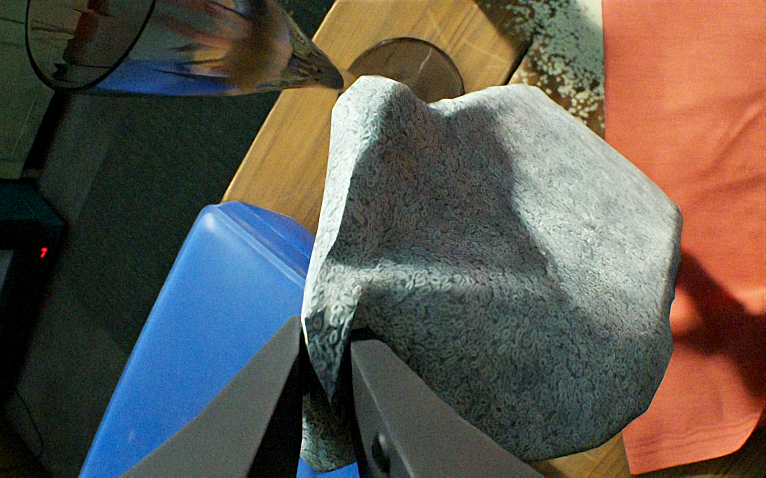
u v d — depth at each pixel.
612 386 0.148
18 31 1.423
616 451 0.346
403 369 0.103
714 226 0.323
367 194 0.125
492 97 0.210
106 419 0.382
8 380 1.833
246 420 0.087
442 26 0.382
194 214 1.559
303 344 0.121
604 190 0.219
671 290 0.189
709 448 0.321
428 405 0.093
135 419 0.368
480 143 0.179
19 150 1.647
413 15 0.388
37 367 1.818
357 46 0.402
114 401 0.378
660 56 0.332
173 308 0.354
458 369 0.128
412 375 0.101
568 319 0.145
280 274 0.331
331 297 0.113
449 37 0.380
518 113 0.220
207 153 1.544
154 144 1.608
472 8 0.375
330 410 0.116
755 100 0.310
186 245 0.356
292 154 0.420
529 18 0.362
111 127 1.675
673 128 0.330
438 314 0.124
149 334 0.363
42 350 1.805
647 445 0.334
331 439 0.120
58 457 1.798
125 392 0.371
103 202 1.681
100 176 1.686
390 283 0.120
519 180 0.182
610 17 0.342
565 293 0.149
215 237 0.343
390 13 0.394
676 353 0.329
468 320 0.128
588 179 0.218
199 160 1.553
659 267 0.192
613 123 0.343
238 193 0.436
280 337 0.113
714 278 0.323
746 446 0.317
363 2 0.401
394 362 0.106
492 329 0.131
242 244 0.339
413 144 0.144
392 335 0.122
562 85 0.356
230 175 1.518
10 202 1.618
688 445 0.327
